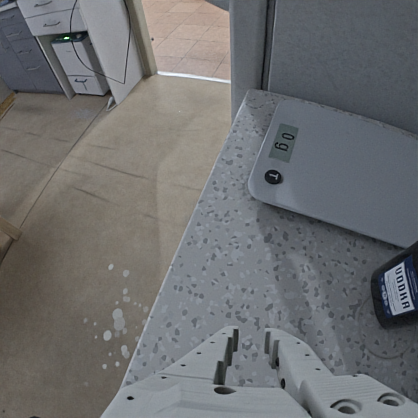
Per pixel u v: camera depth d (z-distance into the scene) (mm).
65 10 1090
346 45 288
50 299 1115
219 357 83
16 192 1428
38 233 1284
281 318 230
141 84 1817
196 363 79
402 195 261
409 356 201
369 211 255
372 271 243
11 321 1062
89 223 1295
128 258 1198
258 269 253
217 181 302
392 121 355
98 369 969
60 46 1410
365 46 278
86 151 1532
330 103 378
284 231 270
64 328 1051
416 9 207
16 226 1313
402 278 180
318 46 306
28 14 1133
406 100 315
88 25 1185
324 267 249
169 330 230
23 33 1301
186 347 223
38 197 1394
